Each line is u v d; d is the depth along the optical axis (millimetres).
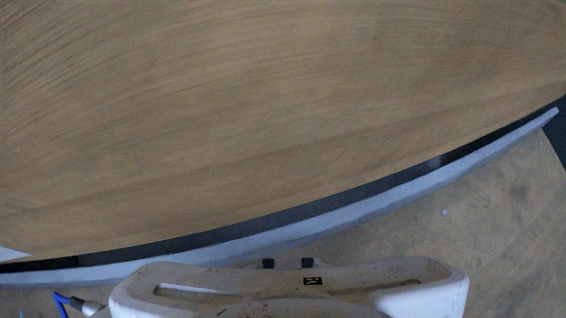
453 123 150
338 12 52
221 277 128
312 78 71
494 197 317
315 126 96
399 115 111
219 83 62
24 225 87
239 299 106
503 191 321
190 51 50
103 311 85
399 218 308
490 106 149
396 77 82
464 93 112
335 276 127
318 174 146
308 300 53
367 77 78
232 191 129
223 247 217
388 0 51
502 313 216
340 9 51
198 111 69
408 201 281
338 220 231
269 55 59
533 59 100
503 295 231
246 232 876
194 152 86
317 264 171
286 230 226
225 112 73
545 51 94
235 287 116
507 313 214
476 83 106
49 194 74
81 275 187
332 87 78
